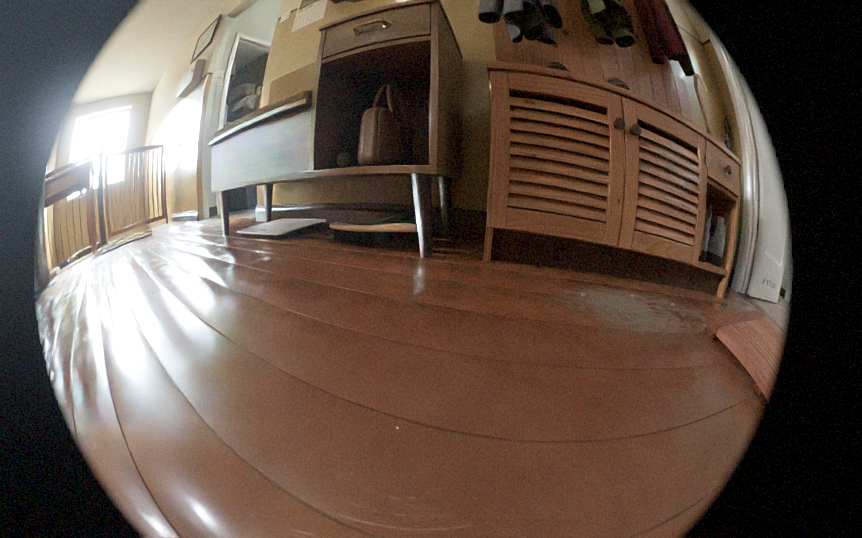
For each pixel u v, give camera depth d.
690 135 0.271
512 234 0.605
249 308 0.350
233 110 2.498
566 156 0.465
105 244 0.932
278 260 0.586
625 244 0.461
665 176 0.361
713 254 0.352
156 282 0.397
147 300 0.309
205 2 0.658
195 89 1.228
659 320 0.302
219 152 0.734
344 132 0.708
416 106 0.818
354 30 0.434
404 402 0.210
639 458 0.099
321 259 0.600
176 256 0.610
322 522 0.091
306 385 0.219
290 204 1.152
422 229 0.608
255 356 0.250
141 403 0.112
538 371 0.242
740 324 0.137
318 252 0.657
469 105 0.780
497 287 0.465
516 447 0.155
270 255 0.626
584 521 0.070
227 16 0.911
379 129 0.561
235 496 0.086
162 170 1.543
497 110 0.480
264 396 0.193
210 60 1.083
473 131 0.809
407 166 0.536
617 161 0.412
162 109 1.576
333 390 0.218
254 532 0.064
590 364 0.239
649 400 0.155
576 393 0.200
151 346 0.204
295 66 0.919
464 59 0.717
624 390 0.184
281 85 0.904
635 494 0.068
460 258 0.634
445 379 0.241
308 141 0.594
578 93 0.393
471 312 0.375
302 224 0.942
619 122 0.356
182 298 0.347
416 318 0.357
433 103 0.472
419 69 0.603
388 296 0.423
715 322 0.184
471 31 0.658
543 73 0.404
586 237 0.497
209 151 1.560
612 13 0.303
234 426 0.148
